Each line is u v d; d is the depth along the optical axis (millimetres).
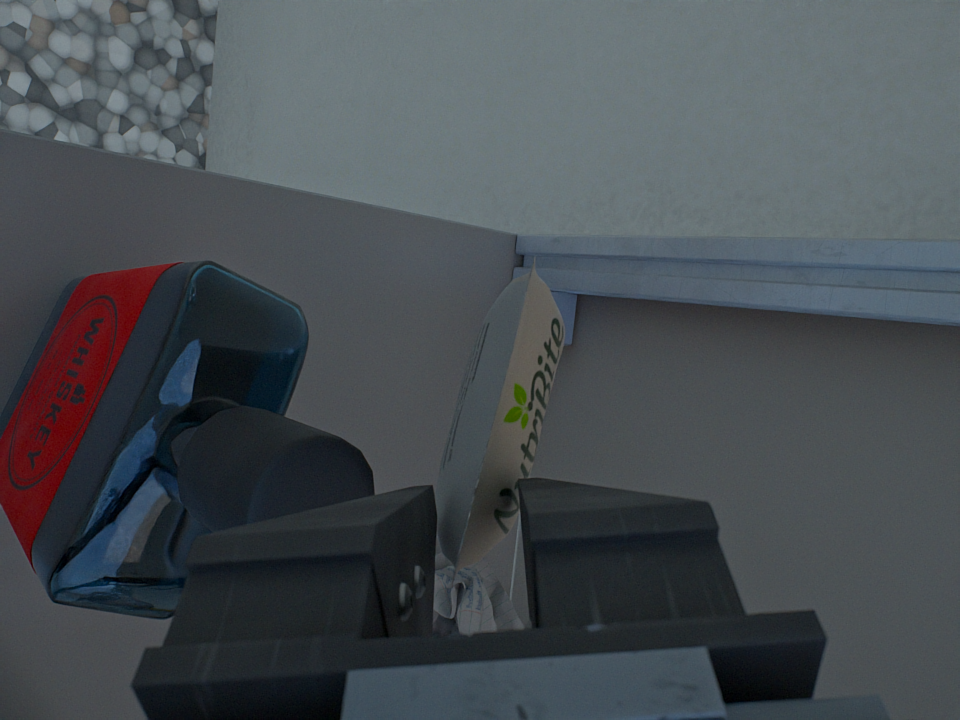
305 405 485
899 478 425
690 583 99
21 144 367
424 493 175
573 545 105
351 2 900
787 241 436
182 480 245
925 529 414
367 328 510
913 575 418
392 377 528
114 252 400
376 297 512
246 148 1083
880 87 470
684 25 572
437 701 83
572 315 592
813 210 498
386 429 529
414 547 151
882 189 467
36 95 1021
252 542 107
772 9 522
